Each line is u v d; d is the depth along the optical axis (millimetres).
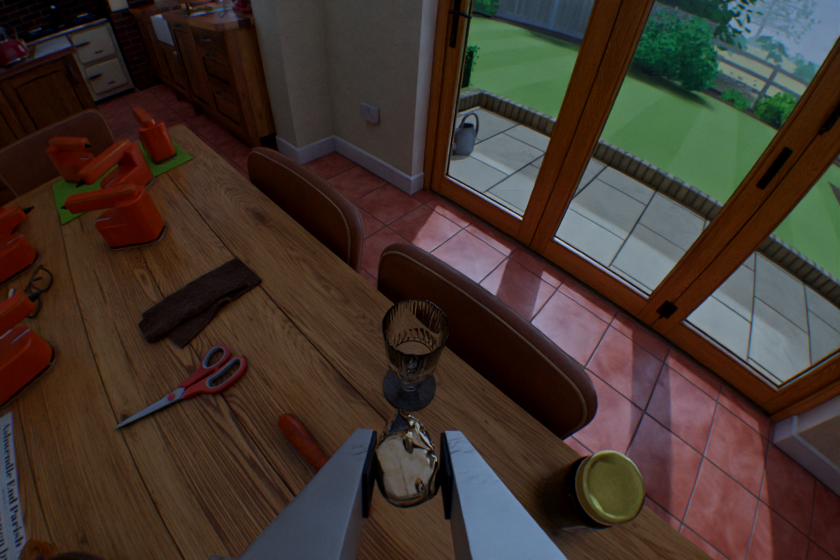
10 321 355
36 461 335
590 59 1085
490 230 1907
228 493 361
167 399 417
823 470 1011
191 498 350
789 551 870
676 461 1120
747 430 1202
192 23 1744
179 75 2460
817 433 996
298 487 377
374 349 510
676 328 1420
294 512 83
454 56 1460
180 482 359
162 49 2535
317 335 518
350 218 612
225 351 472
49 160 899
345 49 1740
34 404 383
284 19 1548
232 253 617
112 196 529
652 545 349
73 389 409
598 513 274
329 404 449
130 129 2567
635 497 284
